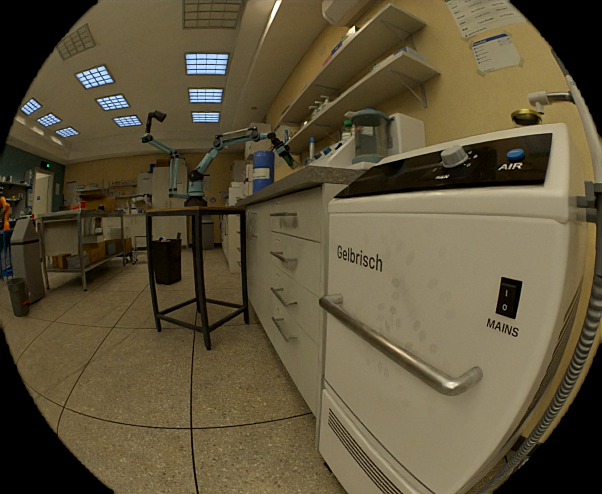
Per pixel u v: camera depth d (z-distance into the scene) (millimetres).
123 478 312
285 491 467
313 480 517
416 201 282
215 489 435
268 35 1811
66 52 1088
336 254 482
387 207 335
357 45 1028
